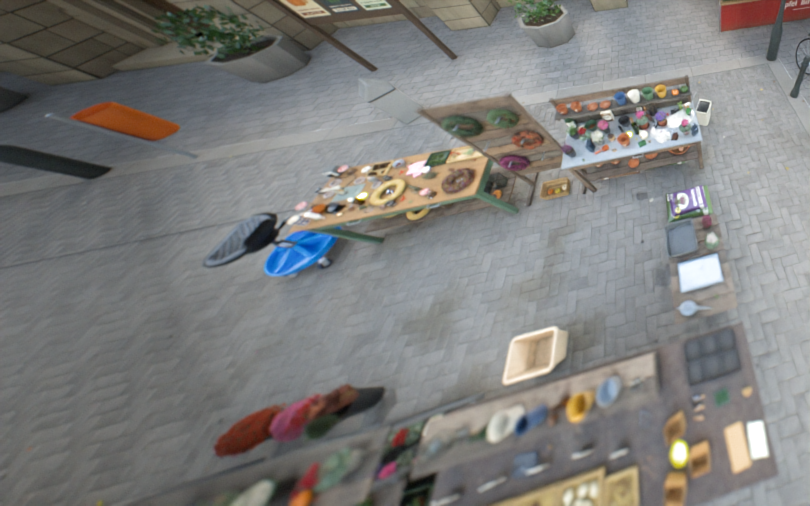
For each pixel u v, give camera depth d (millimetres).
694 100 3941
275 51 5181
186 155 4047
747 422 1705
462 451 1511
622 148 2997
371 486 1482
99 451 2189
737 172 3685
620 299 2767
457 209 3231
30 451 2201
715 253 2566
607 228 3241
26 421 2314
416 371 2451
